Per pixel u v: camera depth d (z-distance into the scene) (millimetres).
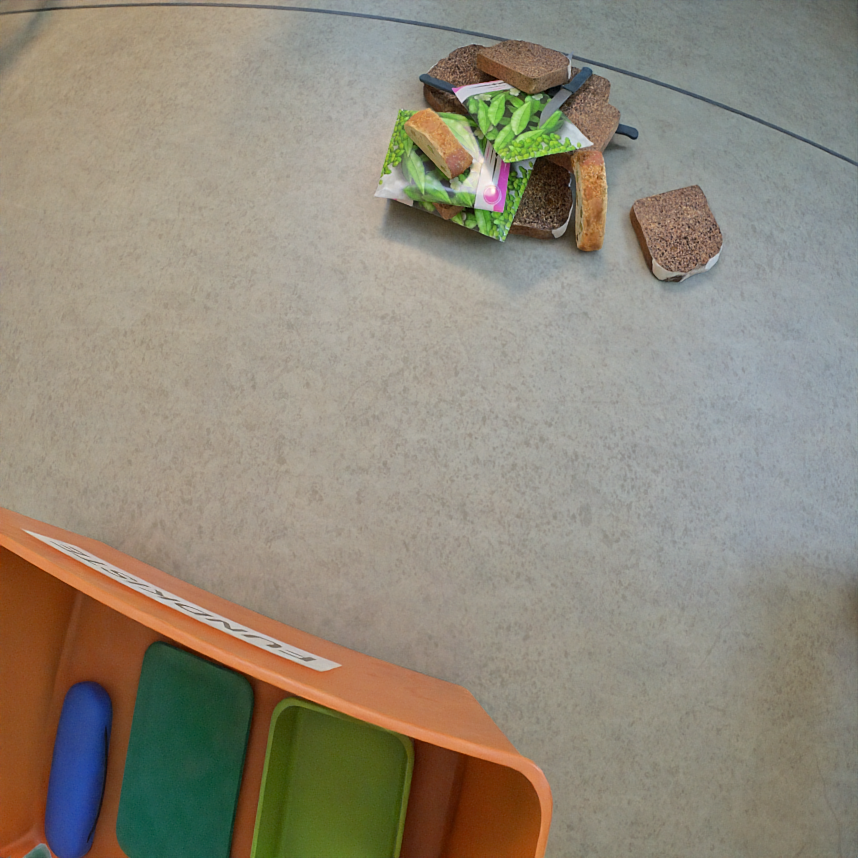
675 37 627
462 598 471
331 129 596
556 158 533
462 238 555
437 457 501
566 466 496
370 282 546
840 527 471
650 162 576
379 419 511
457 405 513
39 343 545
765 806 413
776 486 484
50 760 433
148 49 651
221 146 598
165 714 439
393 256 552
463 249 552
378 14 643
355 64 621
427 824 422
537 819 205
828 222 556
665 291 536
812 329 523
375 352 527
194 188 585
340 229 562
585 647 457
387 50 625
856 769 413
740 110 596
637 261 545
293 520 491
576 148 487
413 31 632
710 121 591
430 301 539
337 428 510
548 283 541
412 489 495
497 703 448
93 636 464
